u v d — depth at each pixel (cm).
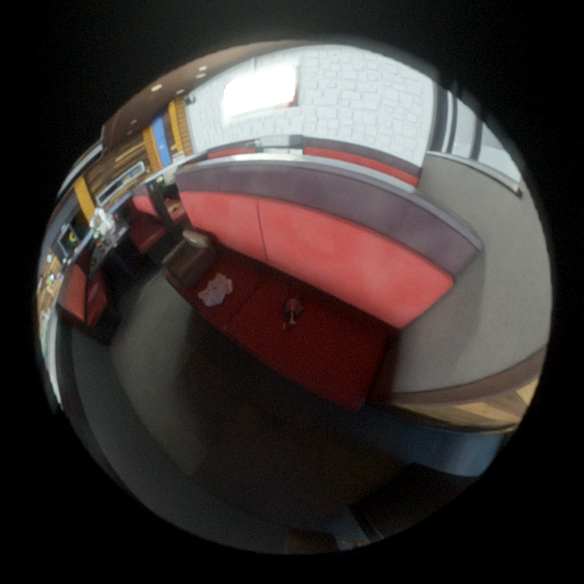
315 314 77.6
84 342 55.0
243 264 95.4
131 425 51.9
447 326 30.9
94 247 103.8
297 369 64.6
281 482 58.7
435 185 60.8
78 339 45.4
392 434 74.1
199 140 198.4
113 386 67.5
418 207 27.7
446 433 58.9
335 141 125.0
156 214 121.6
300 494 51.4
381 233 40.8
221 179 53.0
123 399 68.9
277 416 88.7
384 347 68.6
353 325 74.4
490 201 12.7
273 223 56.3
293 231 54.4
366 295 59.2
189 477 48.0
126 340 109.3
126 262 179.7
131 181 213.4
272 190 48.1
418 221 30.3
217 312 78.7
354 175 31.2
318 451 73.8
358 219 41.3
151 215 130.3
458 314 27.4
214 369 104.6
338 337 71.5
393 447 67.4
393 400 38.4
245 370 105.4
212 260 93.4
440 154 42.1
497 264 13.8
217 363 107.1
